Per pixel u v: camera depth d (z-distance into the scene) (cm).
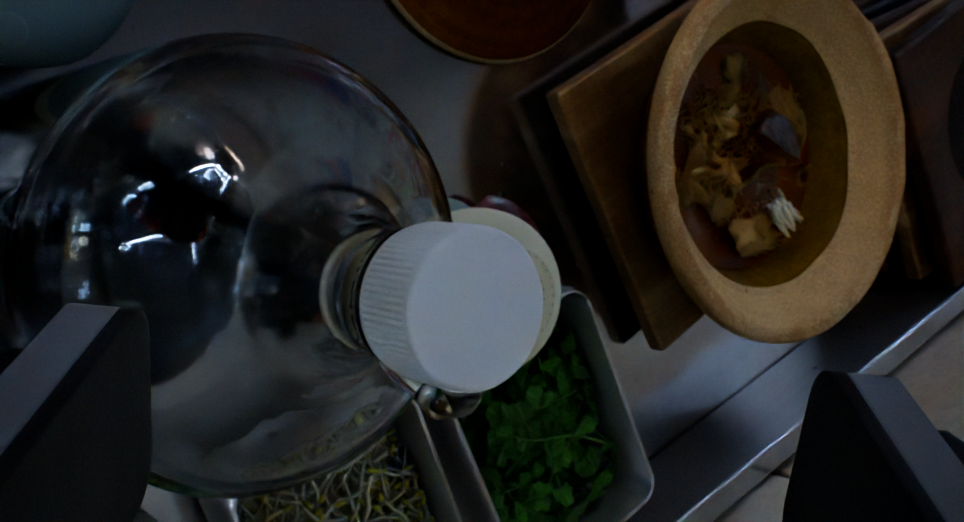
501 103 64.5
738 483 68.4
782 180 71.6
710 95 67.0
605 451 68.2
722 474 68.8
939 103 76.6
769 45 69.0
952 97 78.1
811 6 66.6
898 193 70.8
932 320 79.4
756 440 71.1
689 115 66.3
